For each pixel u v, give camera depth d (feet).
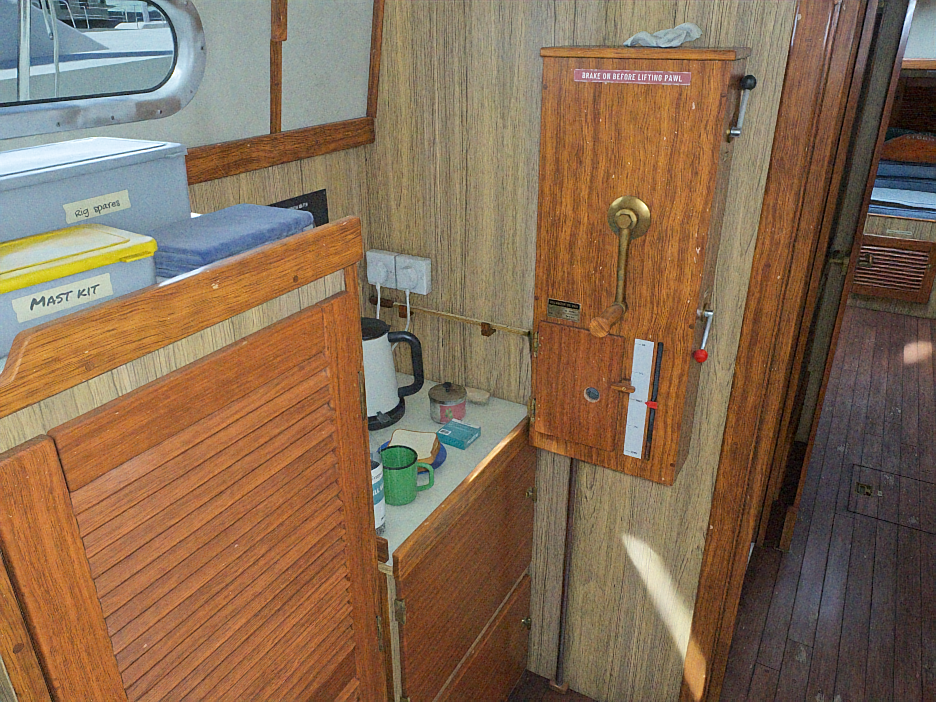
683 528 5.324
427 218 5.445
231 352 2.574
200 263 2.543
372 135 5.378
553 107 4.203
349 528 3.488
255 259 2.575
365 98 5.284
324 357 3.073
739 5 3.915
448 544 4.534
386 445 5.014
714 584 5.232
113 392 2.242
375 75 5.195
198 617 2.717
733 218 4.339
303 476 3.116
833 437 10.469
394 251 5.718
